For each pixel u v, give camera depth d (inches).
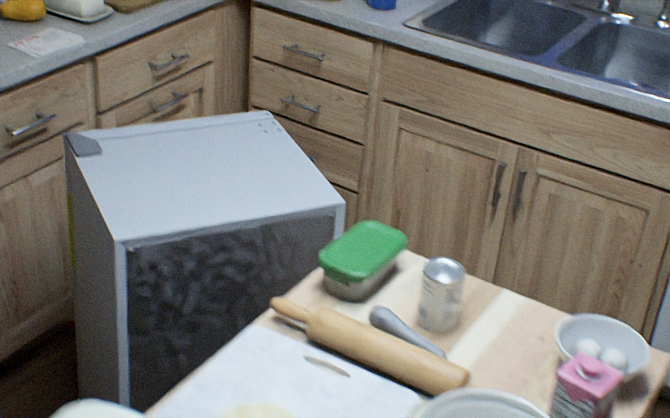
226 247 80.23
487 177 113.22
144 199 80.82
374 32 112.13
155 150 87.85
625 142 102.90
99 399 92.57
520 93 106.62
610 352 62.17
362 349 60.97
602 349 64.44
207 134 91.22
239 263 81.59
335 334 61.74
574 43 111.36
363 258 67.50
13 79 93.79
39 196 102.79
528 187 110.71
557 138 106.54
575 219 109.41
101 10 105.85
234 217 79.65
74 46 99.34
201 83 120.37
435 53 109.22
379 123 118.45
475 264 118.85
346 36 114.96
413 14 115.26
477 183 113.99
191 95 119.90
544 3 121.69
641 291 108.87
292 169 87.05
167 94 115.33
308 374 60.24
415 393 59.65
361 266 66.67
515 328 66.58
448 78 110.33
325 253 67.33
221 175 85.13
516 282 116.95
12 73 93.45
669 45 116.12
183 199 81.32
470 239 117.68
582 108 103.76
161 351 82.69
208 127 92.93
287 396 58.47
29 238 103.60
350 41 114.96
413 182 118.44
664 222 104.30
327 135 122.22
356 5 116.20
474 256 118.57
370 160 121.33
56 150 102.62
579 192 108.10
